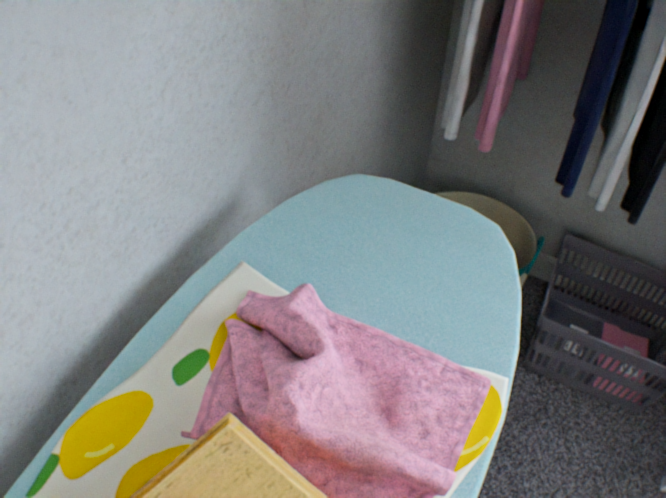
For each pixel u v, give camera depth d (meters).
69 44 0.379
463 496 0.432
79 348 0.528
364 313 0.559
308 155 0.887
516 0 0.823
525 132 1.495
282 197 0.857
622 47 0.776
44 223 0.429
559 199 1.580
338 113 0.933
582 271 1.693
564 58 1.297
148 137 0.518
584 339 1.334
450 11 1.341
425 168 1.729
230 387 0.485
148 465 0.435
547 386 1.511
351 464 0.413
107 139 0.465
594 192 1.004
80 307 0.511
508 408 1.463
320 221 0.644
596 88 0.876
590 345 1.338
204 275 0.582
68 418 0.458
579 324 1.621
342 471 0.428
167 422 0.465
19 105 0.358
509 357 0.529
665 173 1.348
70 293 0.490
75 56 0.391
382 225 0.645
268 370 0.453
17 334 0.437
